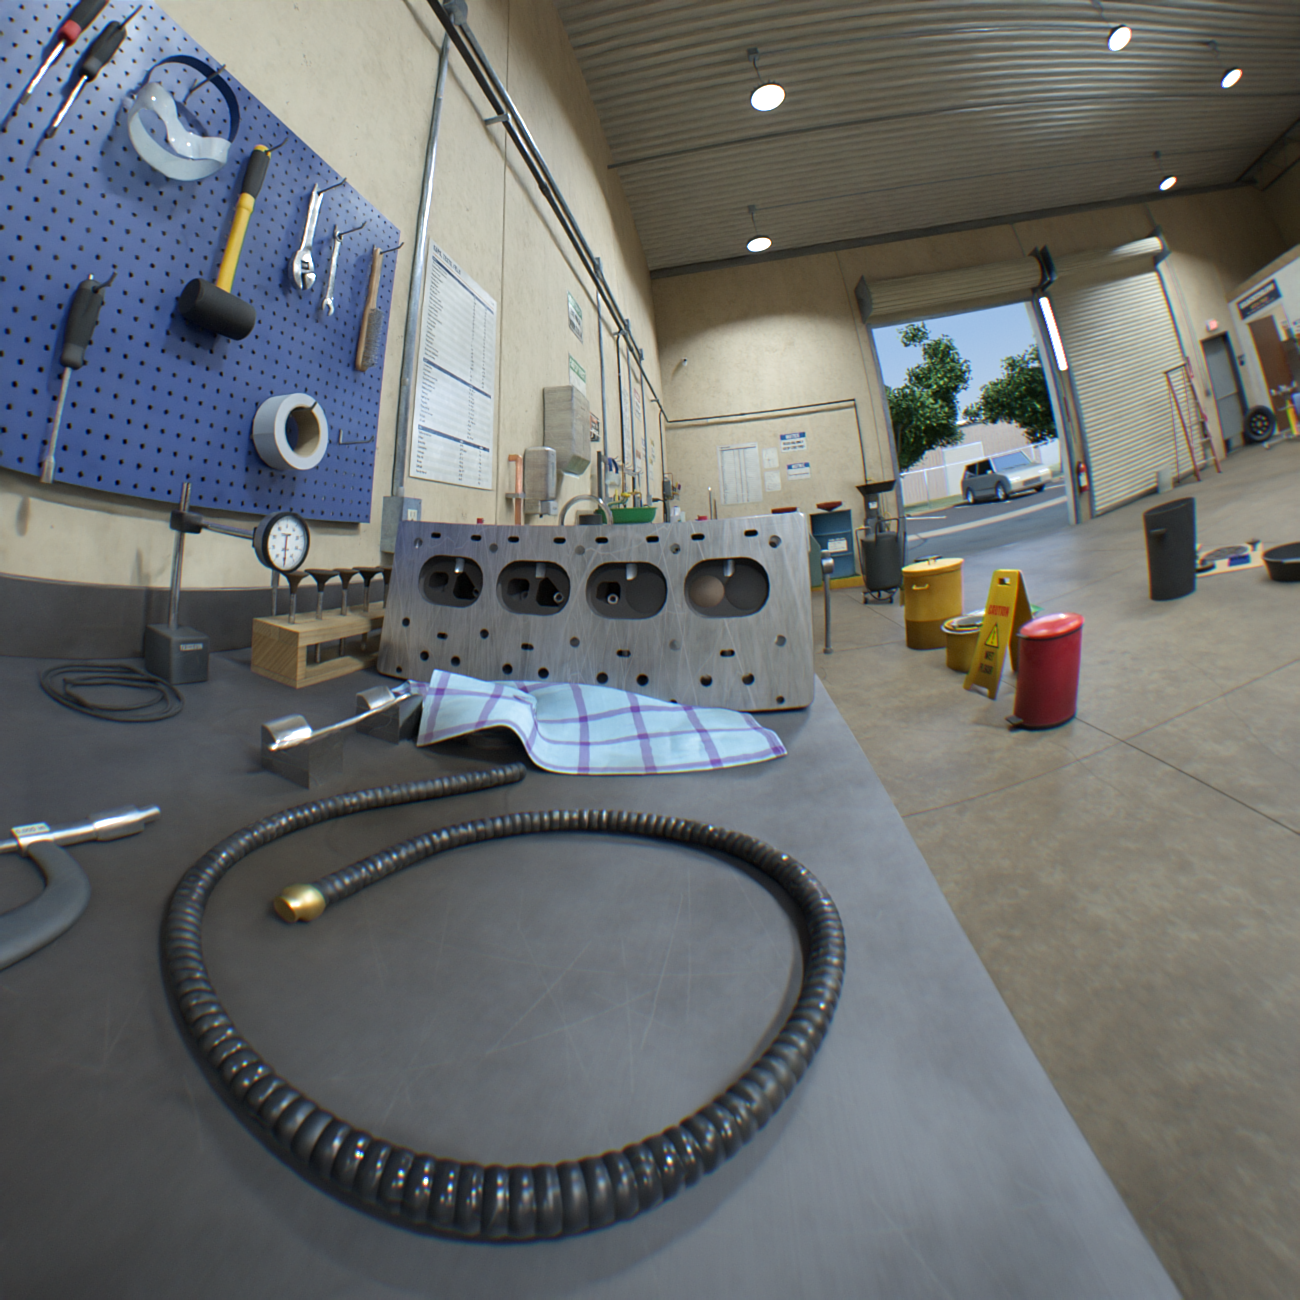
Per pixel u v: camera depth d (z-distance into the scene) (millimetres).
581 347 2802
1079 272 4955
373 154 1139
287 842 178
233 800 209
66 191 458
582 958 99
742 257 7735
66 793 141
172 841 143
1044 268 5005
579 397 2071
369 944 104
